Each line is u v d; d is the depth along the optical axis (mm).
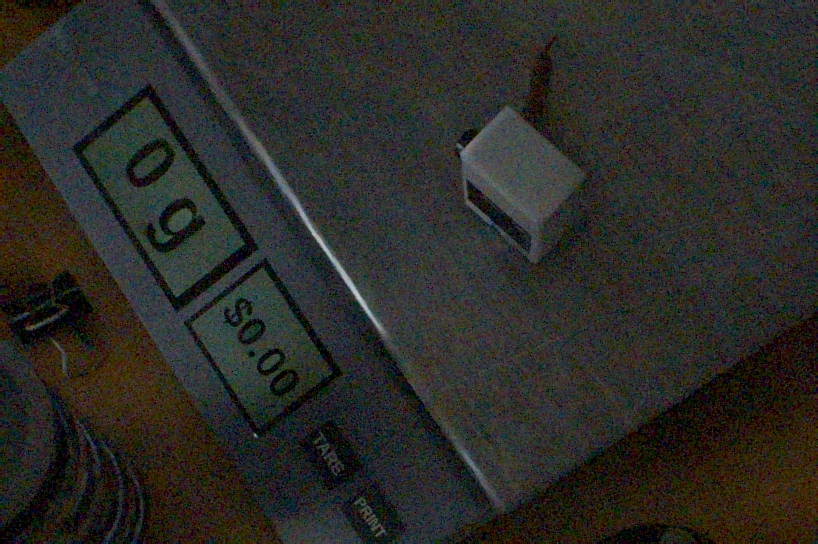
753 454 461
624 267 410
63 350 436
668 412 462
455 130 418
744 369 472
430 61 425
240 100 410
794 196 428
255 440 412
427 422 399
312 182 405
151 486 428
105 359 440
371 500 398
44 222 453
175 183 424
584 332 401
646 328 404
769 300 414
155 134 427
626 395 396
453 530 395
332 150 409
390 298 395
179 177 424
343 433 405
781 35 448
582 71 432
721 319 409
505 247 399
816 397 472
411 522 397
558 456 386
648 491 451
